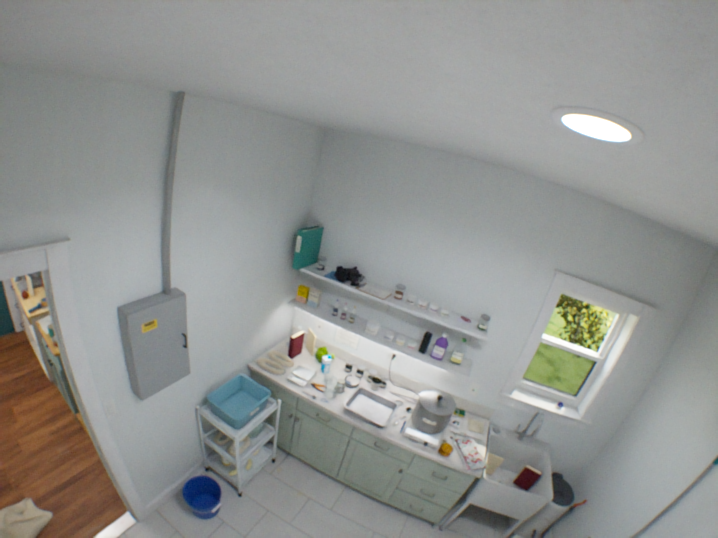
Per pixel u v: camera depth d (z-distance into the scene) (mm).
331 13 323
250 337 2299
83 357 1052
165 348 1423
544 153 896
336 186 2367
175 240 1424
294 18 351
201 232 1569
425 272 2208
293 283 2648
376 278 2387
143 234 1239
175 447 1775
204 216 1553
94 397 1129
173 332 1452
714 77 153
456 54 373
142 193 1168
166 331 1405
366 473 2112
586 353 1888
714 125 219
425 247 2169
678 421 1136
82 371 1054
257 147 1732
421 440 1870
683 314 1392
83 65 597
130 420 1379
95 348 1122
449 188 2006
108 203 1031
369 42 407
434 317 2025
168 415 1662
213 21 370
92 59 548
